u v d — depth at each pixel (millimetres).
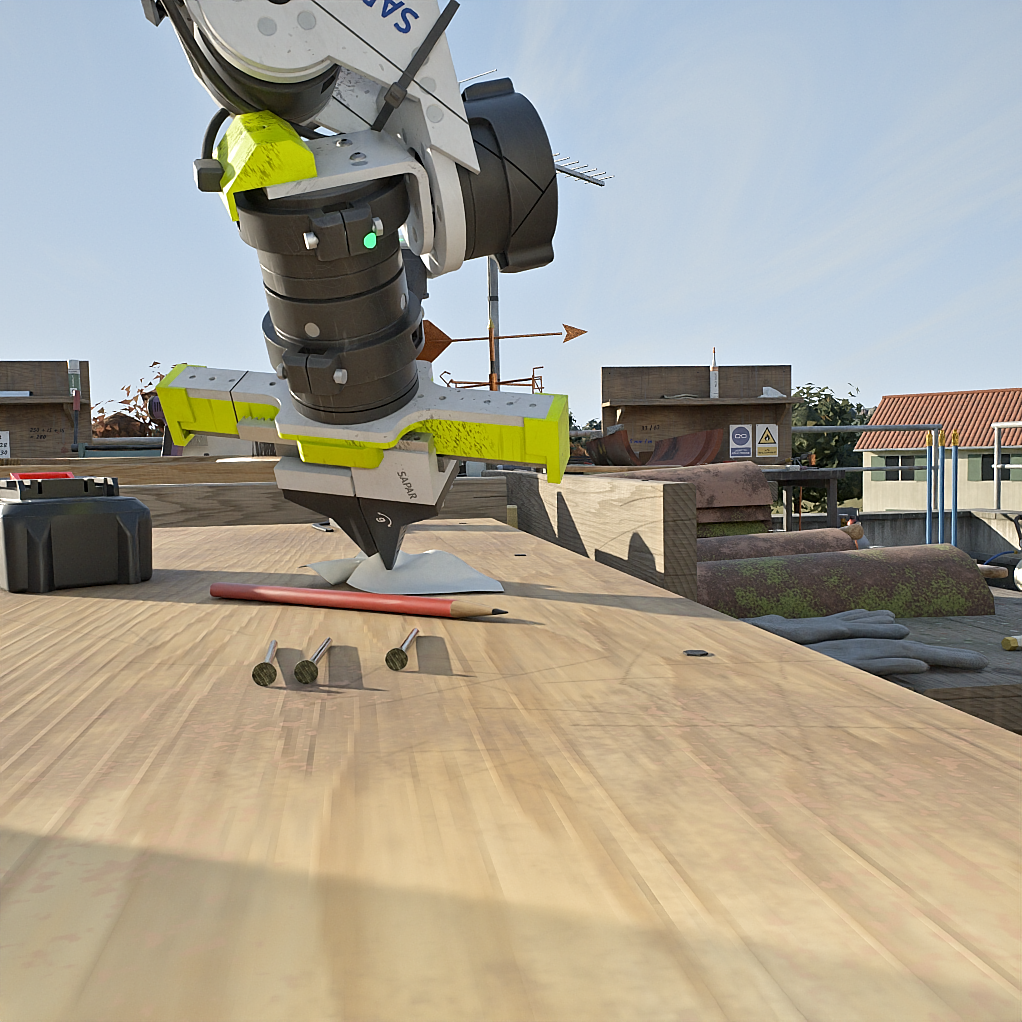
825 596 1137
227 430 456
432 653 322
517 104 381
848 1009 114
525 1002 116
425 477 429
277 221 354
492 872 152
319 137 404
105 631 378
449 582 487
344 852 161
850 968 122
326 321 382
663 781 192
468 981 121
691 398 5819
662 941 130
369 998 117
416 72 356
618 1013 113
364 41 352
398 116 392
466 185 372
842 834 164
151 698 269
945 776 193
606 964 124
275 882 150
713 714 240
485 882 148
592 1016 113
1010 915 136
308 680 282
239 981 122
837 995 116
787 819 171
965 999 115
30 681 294
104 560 520
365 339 391
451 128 362
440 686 275
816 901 140
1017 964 123
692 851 158
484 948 129
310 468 446
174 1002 118
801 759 204
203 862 158
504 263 412
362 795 187
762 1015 112
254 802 185
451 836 166
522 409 414
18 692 280
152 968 126
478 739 223
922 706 245
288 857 159
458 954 127
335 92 414
